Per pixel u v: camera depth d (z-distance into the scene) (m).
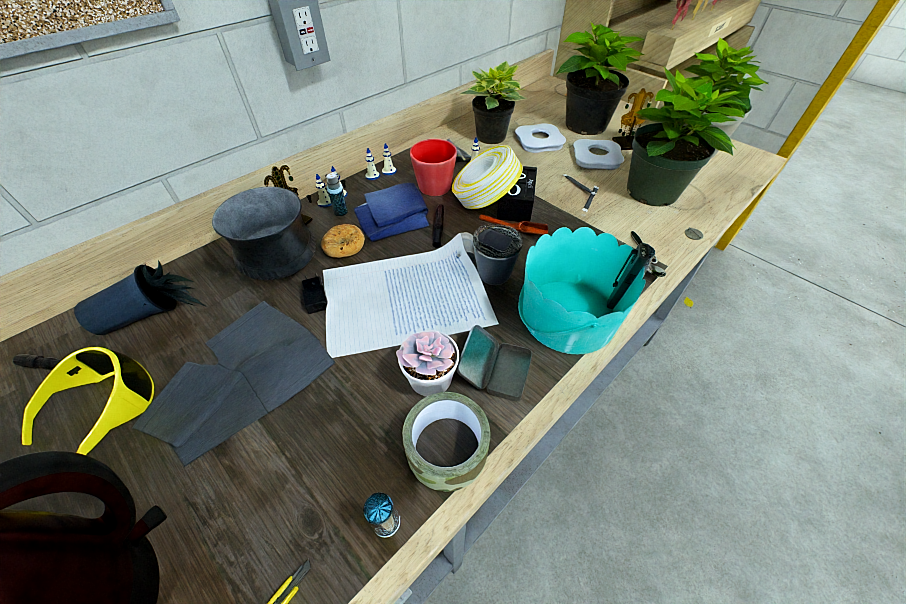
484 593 1.171
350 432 0.581
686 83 0.780
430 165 0.870
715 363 1.673
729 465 1.406
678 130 0.826
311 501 0.522
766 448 1.444
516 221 0.890
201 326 0.705
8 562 0.330
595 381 1.396
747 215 1.940
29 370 0.648
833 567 1.212
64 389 0.626
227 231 0.715
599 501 1.331
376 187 0.977
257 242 0.667
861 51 1.401
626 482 1.369
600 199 0.946
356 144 1.009
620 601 1.159
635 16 1.532
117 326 0.671
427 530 0.501
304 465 0.551
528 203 0.849
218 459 0.557
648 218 0.900
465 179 0.885
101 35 0.594
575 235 0.698
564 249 0.718
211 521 0.507
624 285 0.666
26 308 0.711
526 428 0.586
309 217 0.889
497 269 0.716
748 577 1.196
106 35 0.597
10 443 0.571
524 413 0.600
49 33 0.560
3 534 0.336
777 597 1.165
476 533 1.096
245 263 0.715
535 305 0.627
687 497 1.339
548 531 1.274
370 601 0.455
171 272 0.791
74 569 0.375
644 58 1.238
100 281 0.770
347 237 0.833
